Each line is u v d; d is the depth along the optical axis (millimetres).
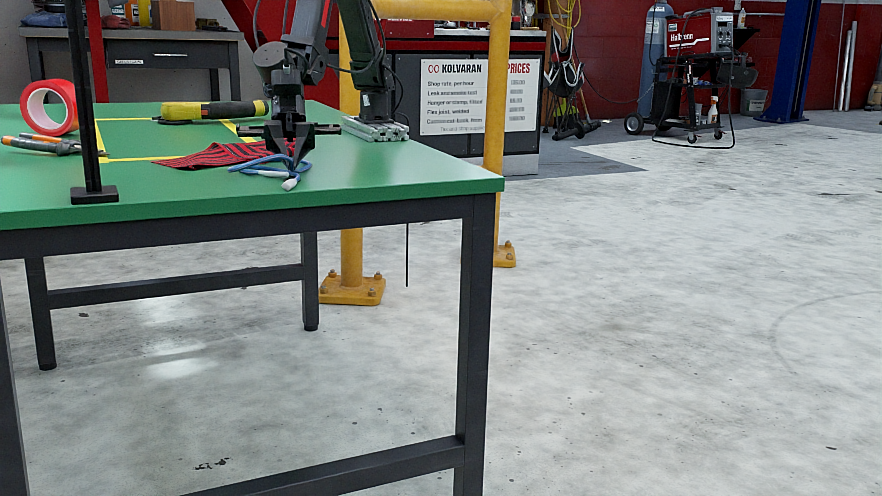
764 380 2289
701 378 2288
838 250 3607
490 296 1410
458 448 1473
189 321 2593
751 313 2805
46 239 1076
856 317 2799
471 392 1451
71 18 1035
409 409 2060
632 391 2196
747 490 1755
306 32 1407
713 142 6636
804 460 1882
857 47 9091
